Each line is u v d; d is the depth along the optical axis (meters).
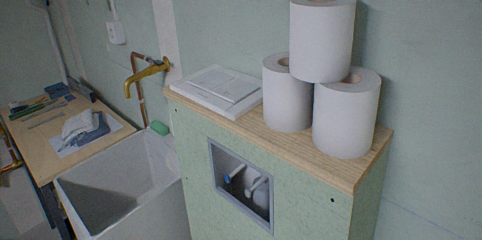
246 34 0.735
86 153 1.238
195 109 0.679
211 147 0.709
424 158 0.518
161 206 0.969
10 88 1.744
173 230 1.042
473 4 0.402
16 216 1.935
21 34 1.720
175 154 1.129
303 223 0.554
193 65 0.951
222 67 0.817
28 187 1.947
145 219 0.932
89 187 1.150
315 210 0.519
